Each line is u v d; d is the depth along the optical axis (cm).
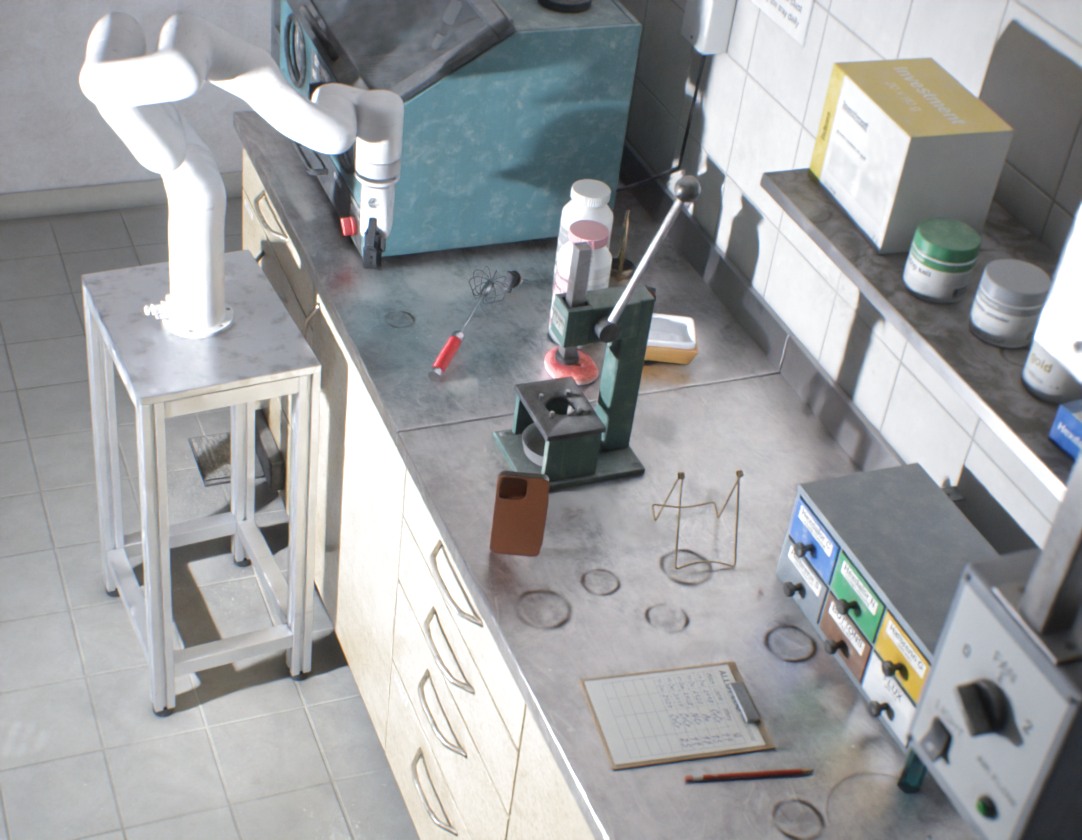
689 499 257.9
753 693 225.9
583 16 292.9
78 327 427.8
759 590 242.7
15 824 302.3
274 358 290.6
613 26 290.9
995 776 125.7
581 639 230.8
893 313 202.7
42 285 441.3
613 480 259.7
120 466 385.5
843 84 216.1
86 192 469.4
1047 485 180.0
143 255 458.0
